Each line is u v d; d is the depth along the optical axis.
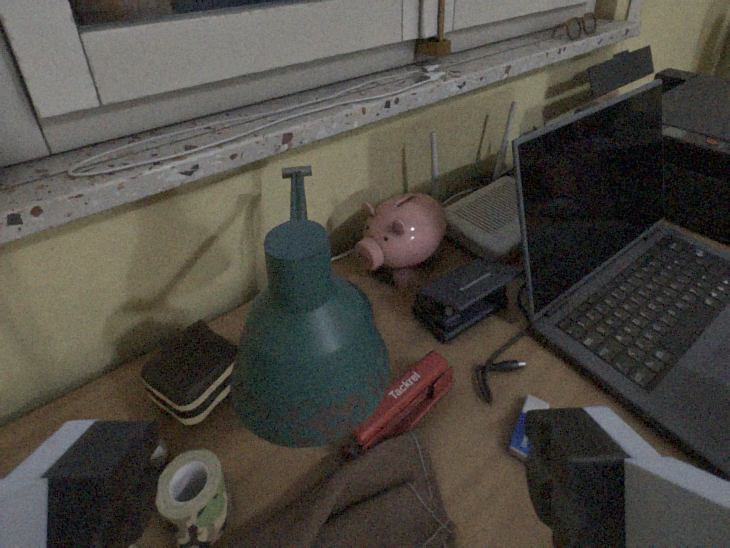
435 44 0.674
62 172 0.422
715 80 0.914
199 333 0.476
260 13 0.510
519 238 0.645
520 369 0.493
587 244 0.573
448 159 0.788
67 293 0.463
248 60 0.520
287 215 0.608
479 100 0.786
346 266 0.649
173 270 0.529
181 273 0.537
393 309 0.574
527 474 0.083
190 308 0.562
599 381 0.468
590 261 0.582
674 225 0.717
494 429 0.435
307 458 0.415
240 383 0.315
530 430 0.082
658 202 0.674
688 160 0.676
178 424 0.447
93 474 0.064
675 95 0.843
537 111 0.920
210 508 0.345
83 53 0.419
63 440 0.072
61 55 0.408
